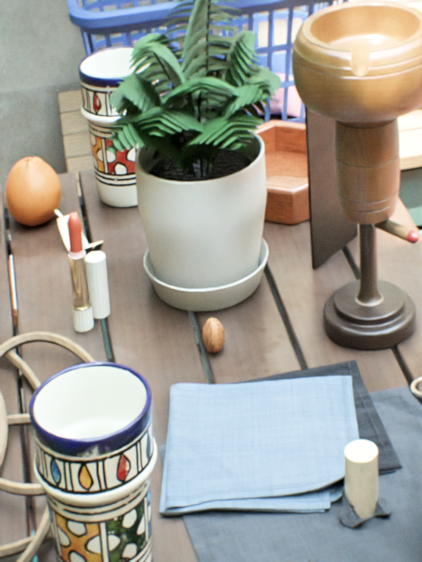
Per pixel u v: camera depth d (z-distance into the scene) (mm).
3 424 1127
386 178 1156
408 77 1094
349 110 1101
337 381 1140
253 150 1295
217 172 1265
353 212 1170
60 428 972
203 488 1043
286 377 1159
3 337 1262
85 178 1515
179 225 1231
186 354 1214
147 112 1205
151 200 1240
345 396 1128
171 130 1184
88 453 902
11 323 1282
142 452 926
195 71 1291
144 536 954
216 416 1115
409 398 1131
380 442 1082
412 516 1012
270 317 1252
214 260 1245
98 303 1269
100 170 1442
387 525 1006
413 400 1129
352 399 1125
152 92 1230
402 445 1082
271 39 2169
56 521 943
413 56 1094
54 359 1225
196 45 1208
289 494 1031
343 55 1092
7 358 1220
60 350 1236
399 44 1094
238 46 1220
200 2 1185
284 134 1505
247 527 1017
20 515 1053
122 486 918
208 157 1229
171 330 1248
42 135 2574
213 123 1193
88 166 2255
